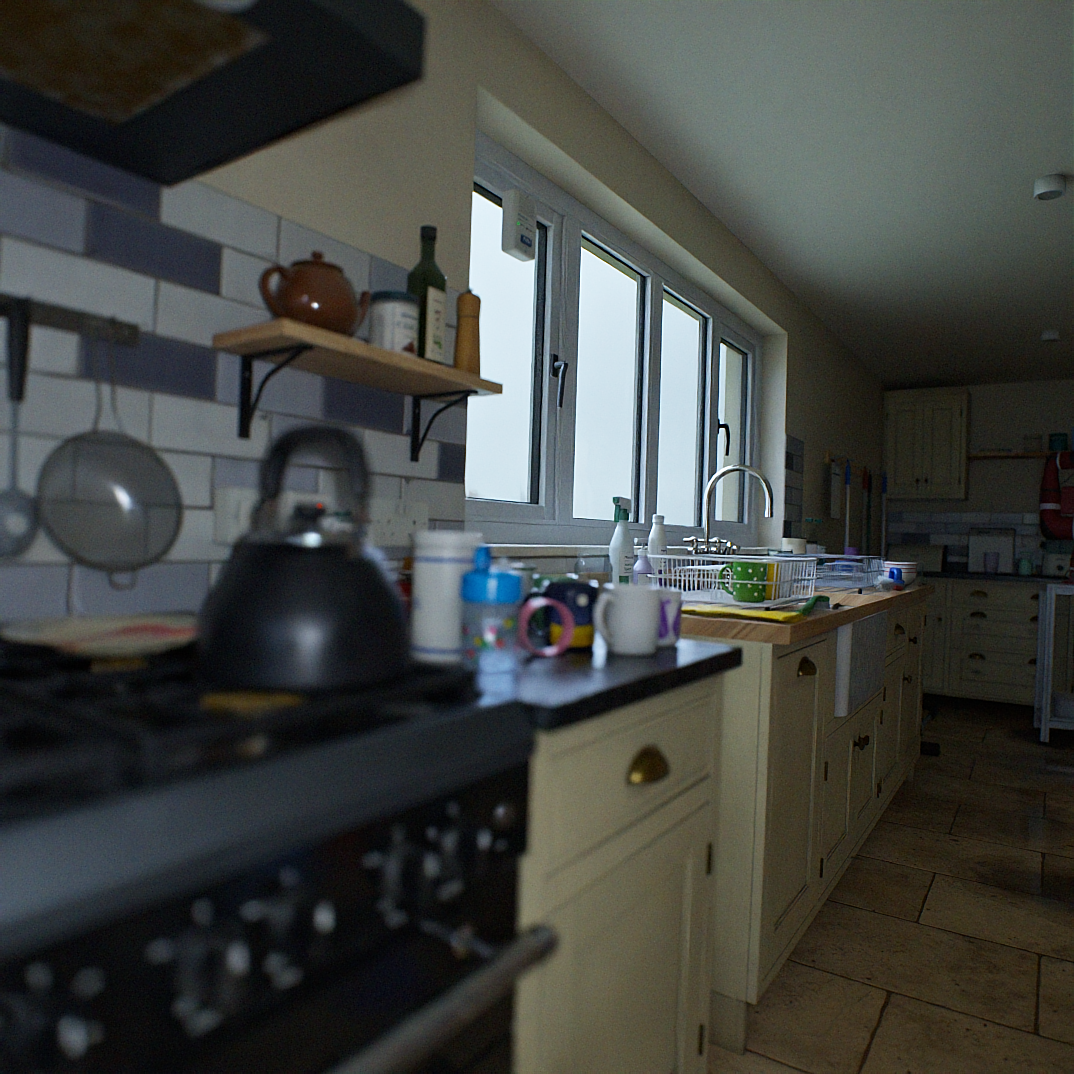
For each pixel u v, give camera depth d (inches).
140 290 40.84
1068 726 160.53
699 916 45.96
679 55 72.22
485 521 74.48
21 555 34.91
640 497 102.96
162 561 42.51
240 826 19.04
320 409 51.47
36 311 36.07
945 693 196.48
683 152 91.04
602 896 35.73
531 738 29.44
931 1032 64.50
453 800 25.90
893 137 85.24
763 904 61.24
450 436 62.39
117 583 40.33
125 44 29.24
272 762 20.75
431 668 31.58
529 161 77.88
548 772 31.70
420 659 38.28
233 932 18.39
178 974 17.33
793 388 142.72
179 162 38.84
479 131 71.78
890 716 109.94
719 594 80.04
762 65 73.19
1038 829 113.03
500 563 36.68
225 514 44.09
